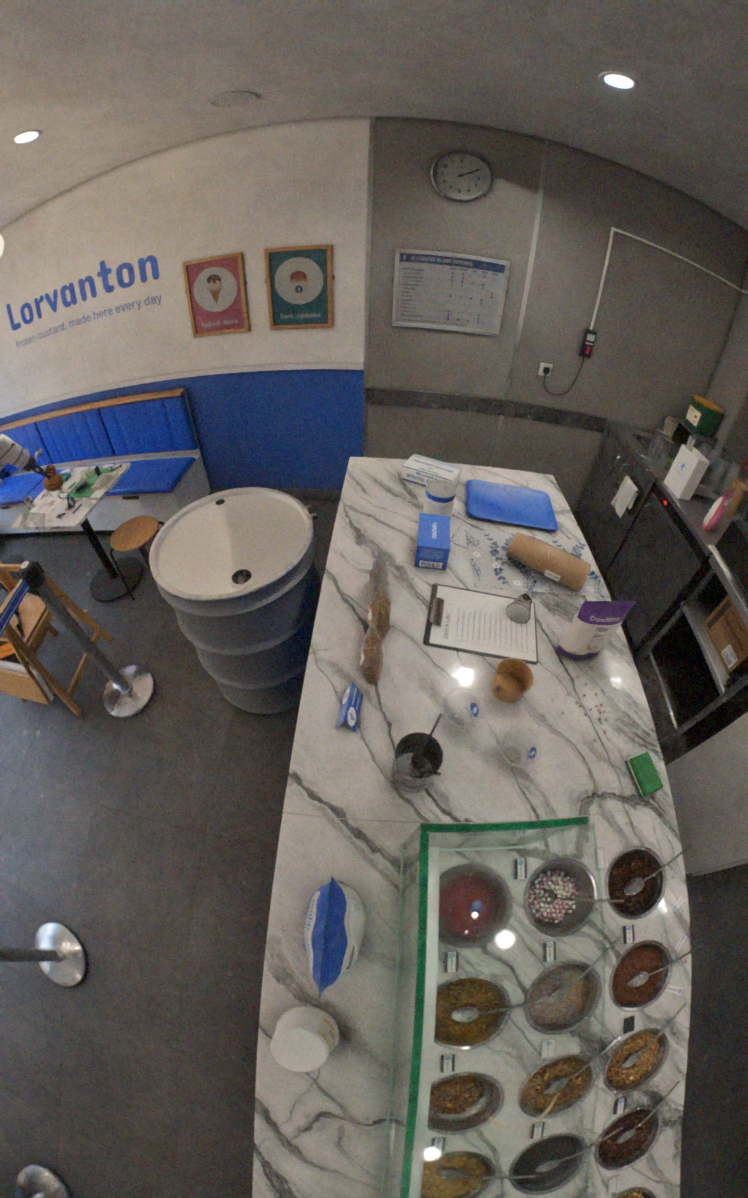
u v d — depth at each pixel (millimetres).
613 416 2233
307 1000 488
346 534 1305
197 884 1280
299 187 1313
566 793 768
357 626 1059
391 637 1039
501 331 1922
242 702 1768
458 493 1493
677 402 2051
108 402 2191
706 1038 622
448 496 1259
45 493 1818
